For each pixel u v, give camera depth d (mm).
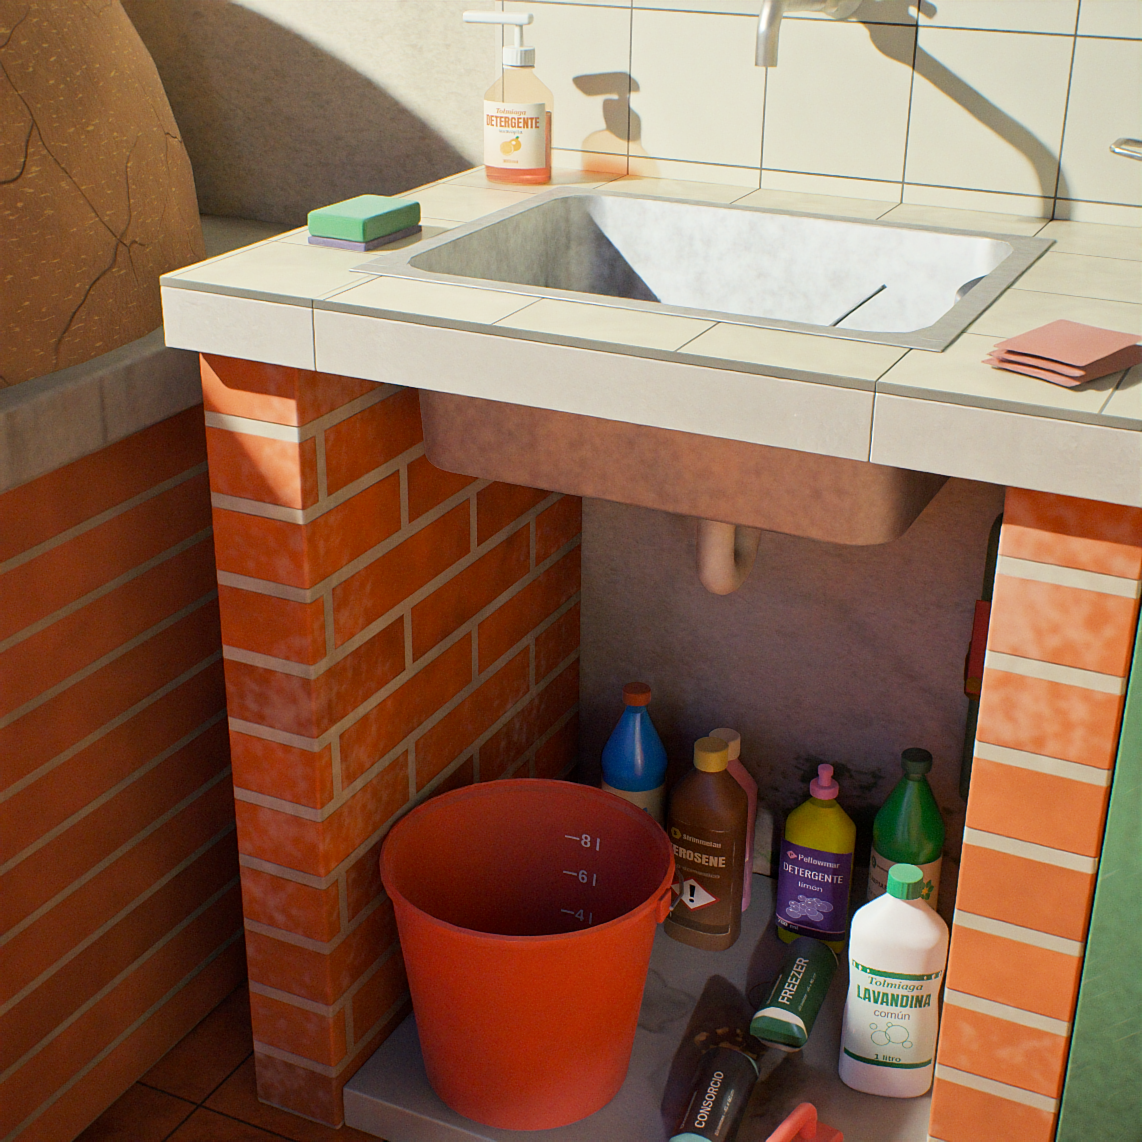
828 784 1900
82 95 1545
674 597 2031
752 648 2010
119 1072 1798
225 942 1936
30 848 1602
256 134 2052
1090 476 1147
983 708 1276
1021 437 1158
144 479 1652
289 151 2040
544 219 1704
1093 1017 1331
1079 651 1227
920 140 1702
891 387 1185
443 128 1940
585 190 1760
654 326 1308
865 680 1961
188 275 1431
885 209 1704
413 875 1762
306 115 2012
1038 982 1341
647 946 1671
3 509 1486
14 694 1542
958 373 1208
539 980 1594
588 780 2185
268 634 1560
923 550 1872
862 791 2015
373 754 1685
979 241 1590
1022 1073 1377
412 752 1759
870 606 1924
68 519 1564
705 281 1720
